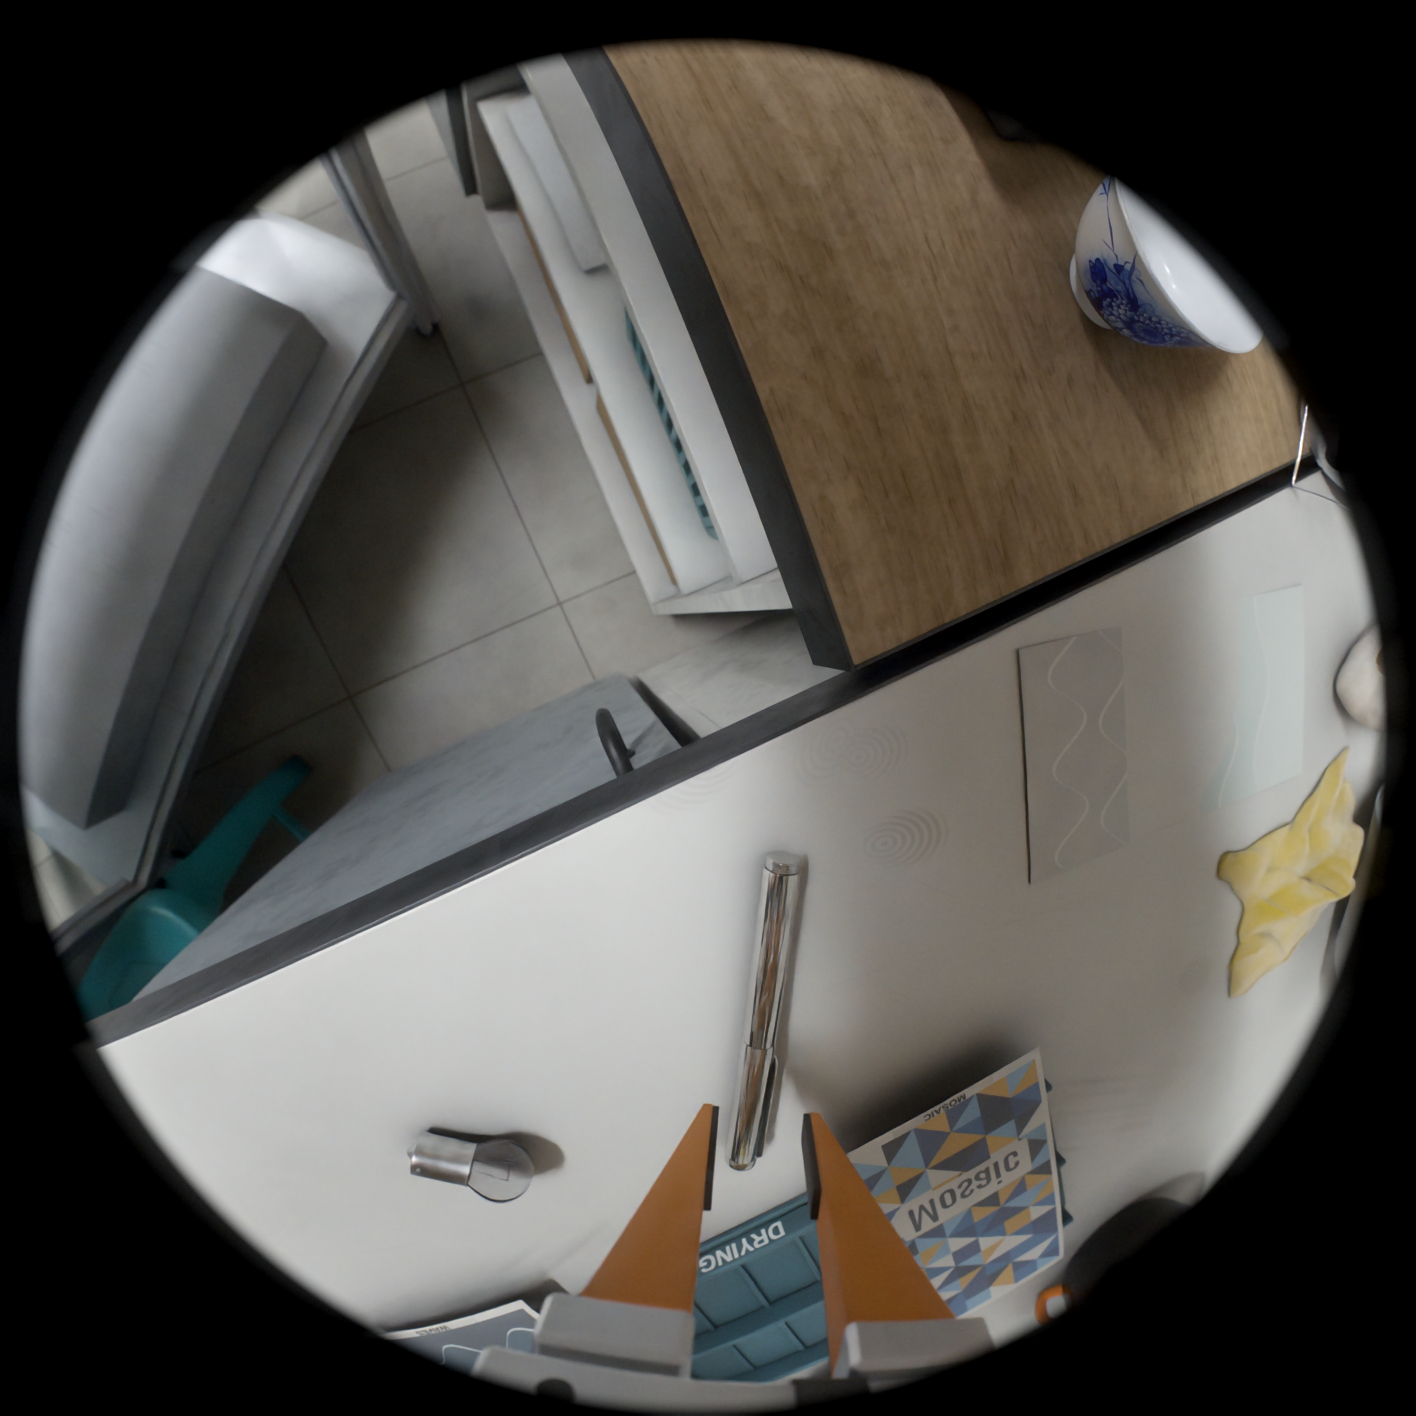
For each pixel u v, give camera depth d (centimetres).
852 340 18.9
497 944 20.1
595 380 67.1
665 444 69.3
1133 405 21.6
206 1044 18.6
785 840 21.7
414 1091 20.5
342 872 44.9
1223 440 22.9
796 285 18.3
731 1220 24.6
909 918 23.4
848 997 23.5
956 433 20.3
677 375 44.0
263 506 78.8
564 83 37.7
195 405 66.0
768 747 20.9
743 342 18.3
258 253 71.3
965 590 21.4
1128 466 22.0
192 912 61.4
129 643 69.3
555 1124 21.9
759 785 21.1
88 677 68.5
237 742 96.9
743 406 19.7
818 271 18.3
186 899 62.1
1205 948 28.1
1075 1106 28.1
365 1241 21.2
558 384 88.4
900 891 23.1
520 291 84.4
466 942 19.9
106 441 63.6
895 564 20.7
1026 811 23.7
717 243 17.5
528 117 57.7
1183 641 24.1
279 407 74.2
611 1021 21.6
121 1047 17.8
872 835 22.4
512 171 59.9
